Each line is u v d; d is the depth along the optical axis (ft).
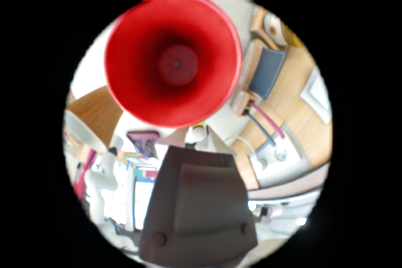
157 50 0.182
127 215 2.323
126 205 2.873
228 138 0.977
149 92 0.237
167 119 0.241
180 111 0.267
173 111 0.266
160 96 0.281
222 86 0.184
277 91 0.343
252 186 0.617
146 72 0.209
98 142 0.206
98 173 0.482
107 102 0.179
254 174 0.632
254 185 0.592
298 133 0.215
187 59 0.271
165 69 0.288
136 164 5.462
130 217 2.350
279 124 0.379
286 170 0.295
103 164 0.658
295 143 0.250
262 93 0.280
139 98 0.192
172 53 0.233
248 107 0.410
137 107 0.182
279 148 0.391
